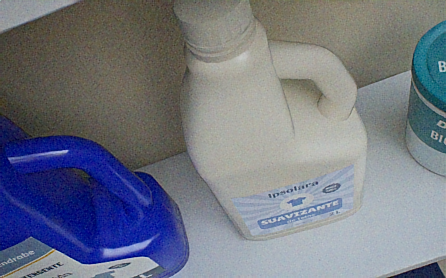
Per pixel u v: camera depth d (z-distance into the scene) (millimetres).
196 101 274
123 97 435
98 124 459
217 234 465
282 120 284
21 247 310
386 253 408
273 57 268
